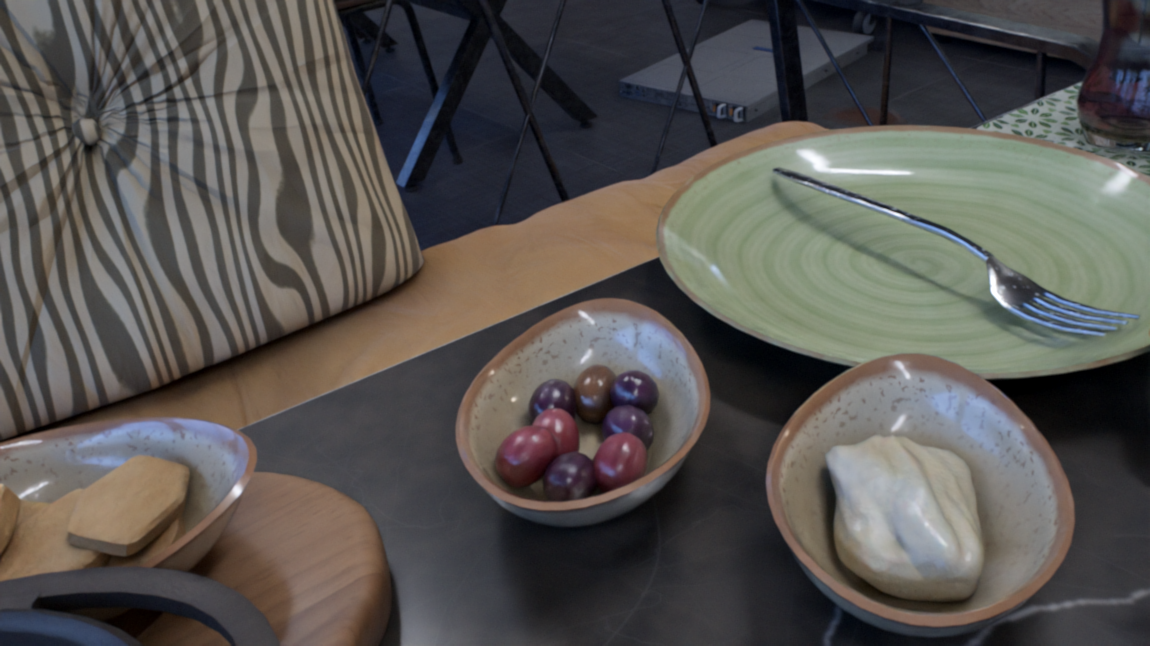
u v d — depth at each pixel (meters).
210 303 0.846
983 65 2.849
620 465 0.321
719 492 0.339
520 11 3.771
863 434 0.332
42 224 0.784
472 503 0.345
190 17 0.834
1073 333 0.387
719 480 0.344
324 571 0.295
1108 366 0.381
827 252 0.461
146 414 0.838
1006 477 0.308
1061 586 0.293
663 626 0.293
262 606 0.285
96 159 0.829
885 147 0.525
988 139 0.512
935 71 2.839
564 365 0.379
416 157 2.386
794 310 0.421
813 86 2.816
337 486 0.358
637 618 0.296
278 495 0.326
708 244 0.463
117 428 0.320
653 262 0.481
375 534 0.309
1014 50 2.937
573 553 0.321
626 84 2.842
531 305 0.942
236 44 0.855
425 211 2.316
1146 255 0.423
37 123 0.796
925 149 0.520
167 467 0.307
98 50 0.800
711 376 0.397
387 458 0.370
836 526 0.295
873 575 0.277
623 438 0.327
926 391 0.332
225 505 0.276
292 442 0.383
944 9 1.176
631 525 0.329
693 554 0.316
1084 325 0.374
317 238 0.894
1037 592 0.292
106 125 0.828
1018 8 2.772
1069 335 0.386
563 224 1.076
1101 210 0.459
